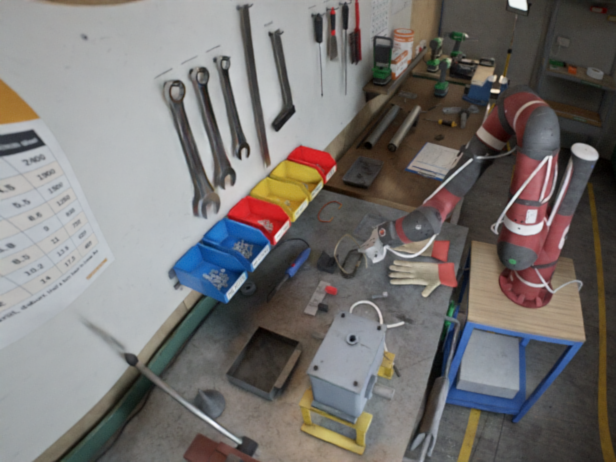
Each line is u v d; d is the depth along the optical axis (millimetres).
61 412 748
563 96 3580
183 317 1119
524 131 894
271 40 1153
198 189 1023
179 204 968
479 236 2818
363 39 1846
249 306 1210
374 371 859
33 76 557
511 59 3566
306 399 867
